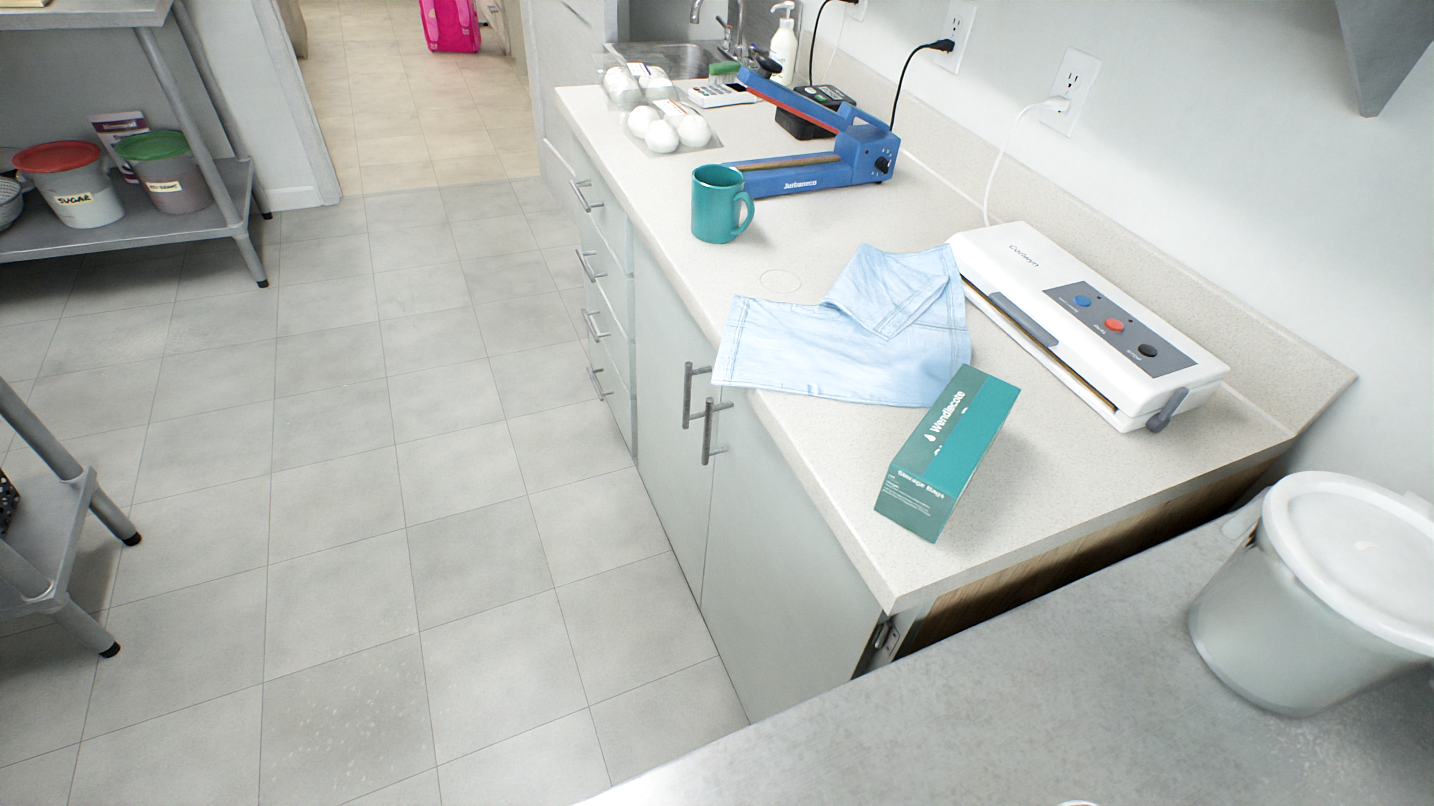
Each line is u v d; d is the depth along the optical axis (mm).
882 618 727
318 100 3519
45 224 2088
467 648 1487
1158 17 898
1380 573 545
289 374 2050
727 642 1313
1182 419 850
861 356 879
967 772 562
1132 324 866
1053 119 1074
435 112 3543
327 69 3838
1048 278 933
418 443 1899
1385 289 747
